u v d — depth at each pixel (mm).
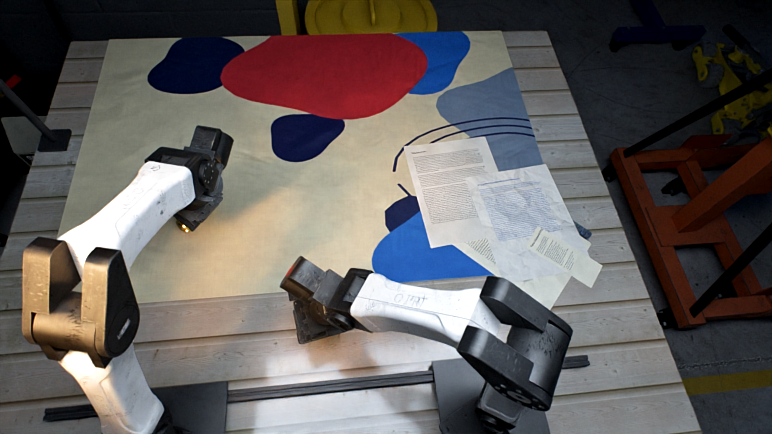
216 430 766
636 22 2665
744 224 2040
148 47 1210
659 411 848
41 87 1463
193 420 771
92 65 1170
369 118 1139
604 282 966
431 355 872
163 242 948
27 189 989
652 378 876
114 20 1479
